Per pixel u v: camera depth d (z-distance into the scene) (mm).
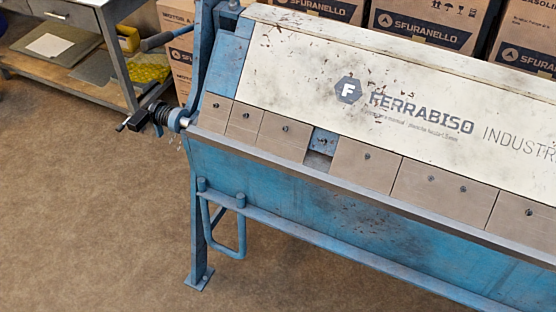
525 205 1027
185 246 2041
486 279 1157
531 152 1013
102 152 2447
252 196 1412
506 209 1044
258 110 1254
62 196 2244
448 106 1073
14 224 2129
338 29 1175
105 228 2111
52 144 2498
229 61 1270
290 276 1931
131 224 2125
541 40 1354
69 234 2089
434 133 1090
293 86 1211
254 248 2029
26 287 1901
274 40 1218
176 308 1839
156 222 2131
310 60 1187
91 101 2744
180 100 2510
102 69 2668
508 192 1039
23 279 1927
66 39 2886
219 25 1304
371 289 1881
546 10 1282
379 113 1135
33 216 2161
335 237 1356
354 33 1161
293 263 1974
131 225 2121
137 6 2220
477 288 1204
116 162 2396
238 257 1648
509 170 1034
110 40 2065
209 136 1302
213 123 1308
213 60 1288
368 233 1261
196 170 1462
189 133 1326
